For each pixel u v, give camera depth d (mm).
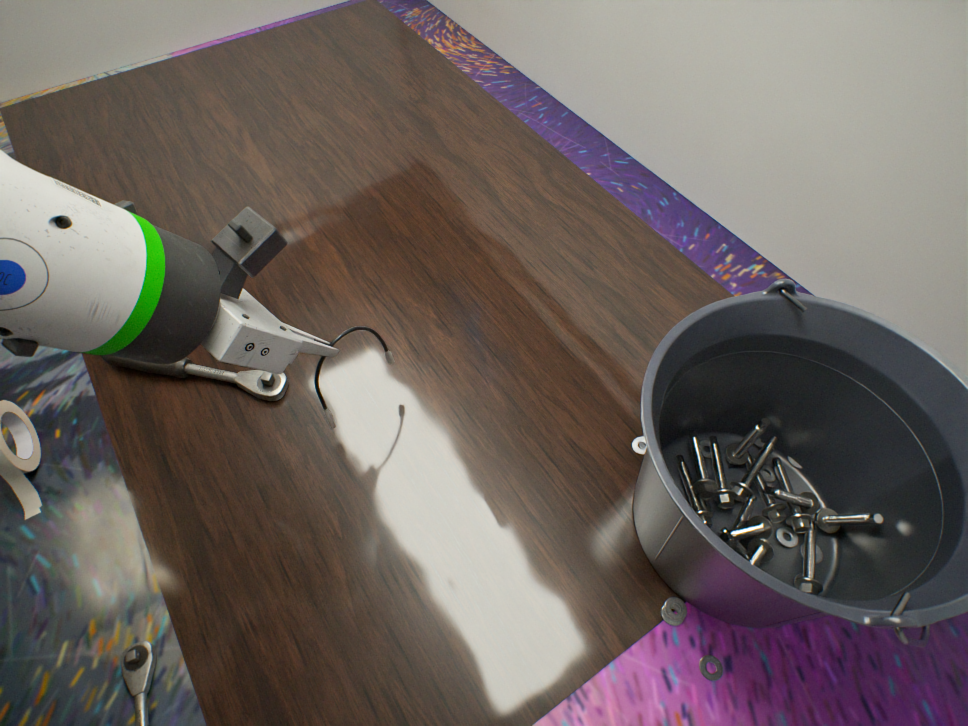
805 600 428
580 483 724
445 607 642
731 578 515
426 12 1421
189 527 695
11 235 314
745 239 959
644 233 976
